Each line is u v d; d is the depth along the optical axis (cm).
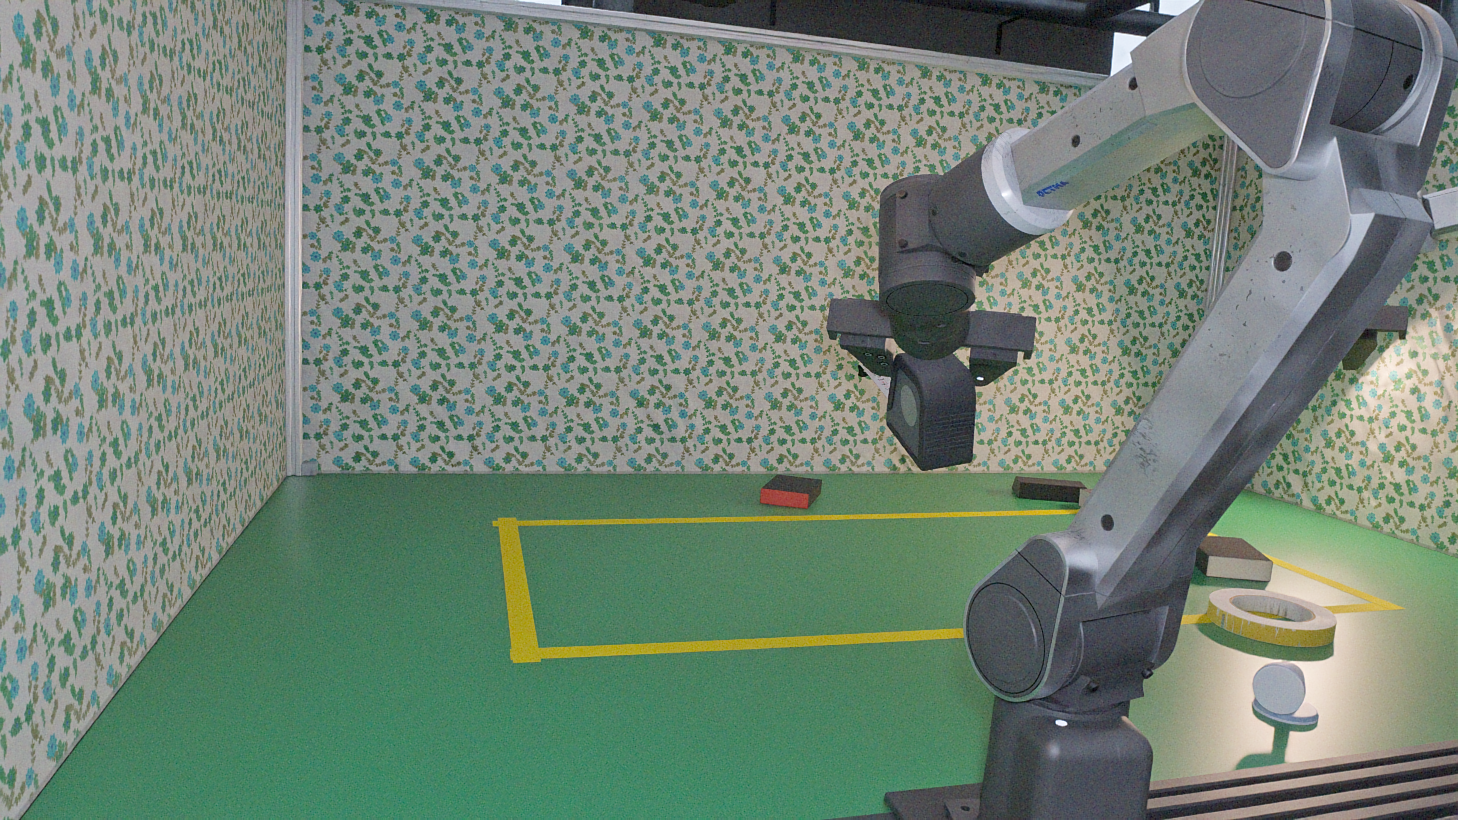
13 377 52.3
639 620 90.0
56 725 58.2
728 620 91.4
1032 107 157.7
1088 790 45.4
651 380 148.3
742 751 67.0
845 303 73.1
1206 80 37.1
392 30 131.2
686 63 142.2
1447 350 129.2
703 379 150.4
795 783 63.2
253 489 114.2
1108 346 168.4
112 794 56.1
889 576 107.3
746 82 145.0
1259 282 37.4
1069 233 163.0
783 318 152.2
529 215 139.8
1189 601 104.0
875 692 77.6
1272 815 56.2
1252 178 164.1
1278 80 34.4
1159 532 42.7
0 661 50.9
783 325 152.4
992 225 51.5
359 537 109.4
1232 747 70.9
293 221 130.4
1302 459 153.1
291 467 134.9
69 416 60.2
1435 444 130.7
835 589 101.9
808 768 65.2
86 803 54.9
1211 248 170.9
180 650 76.6
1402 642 94.3
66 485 59.8
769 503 135.9
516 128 137.5
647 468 150.3
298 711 68.2
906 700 76.5
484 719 69.2
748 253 149.1
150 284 75.4
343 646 79.8
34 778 54.9
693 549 113.0
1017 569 46.8
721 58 143.4
